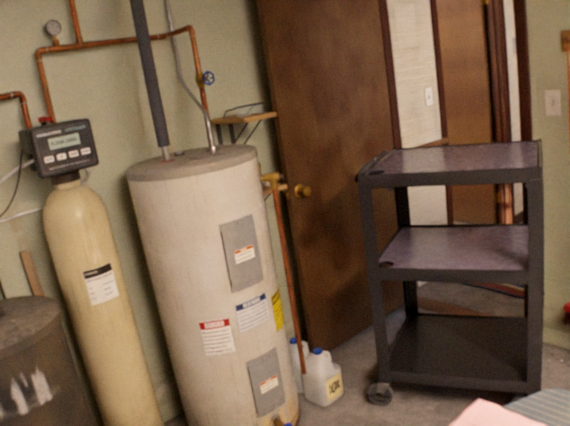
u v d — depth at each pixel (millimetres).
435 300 3265
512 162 1903
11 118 1872
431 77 3412
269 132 2636
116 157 2153
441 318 2640
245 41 2479
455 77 4252
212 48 2372
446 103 4387
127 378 1947
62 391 1669
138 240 2261
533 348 1953
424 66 3353
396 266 2131
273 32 2350
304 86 2510
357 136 2795
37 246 1990
